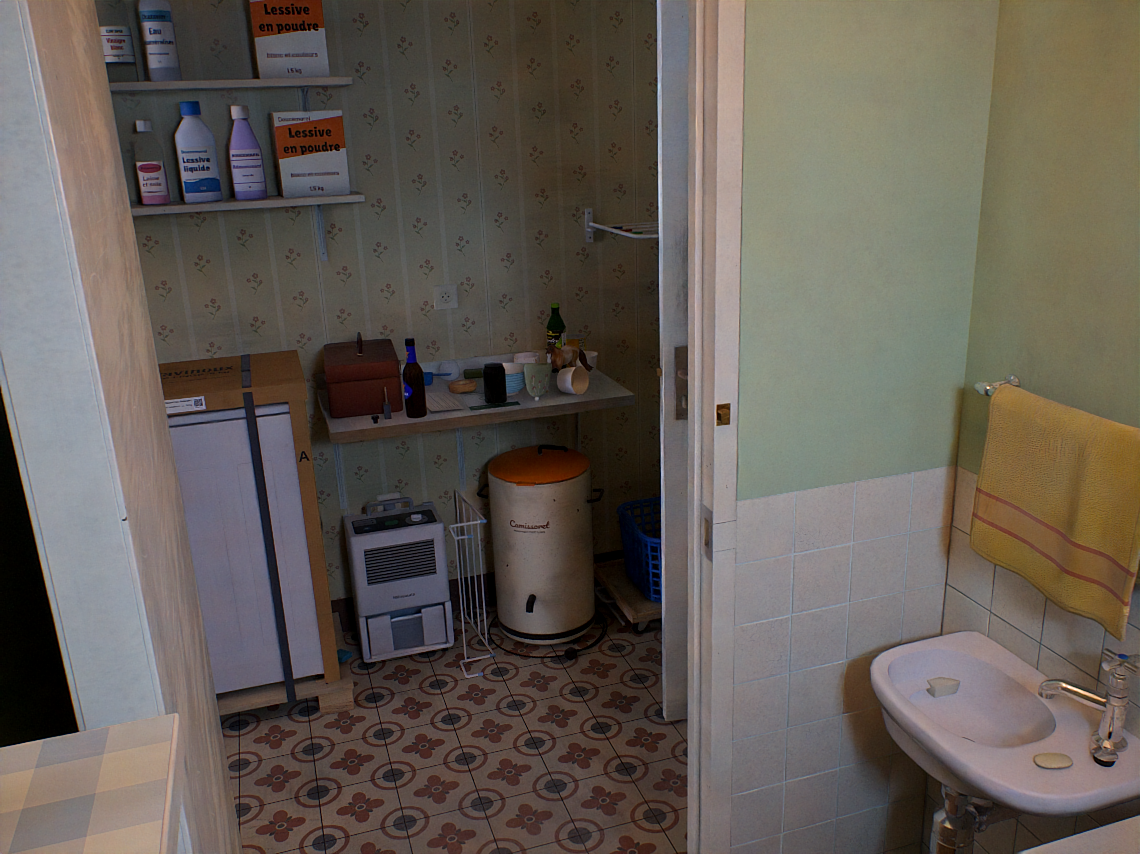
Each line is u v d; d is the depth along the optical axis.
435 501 3.378
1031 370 1.452
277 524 2.753
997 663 1.545
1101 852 1.204
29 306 0.421
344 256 3.046
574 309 3.333
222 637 2.799
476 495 3.419
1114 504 1.263
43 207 0.413
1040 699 1.452
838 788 1.775
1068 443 1.317
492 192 3.132
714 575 1.552
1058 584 1.358
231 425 2.636
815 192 1.413
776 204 1.399
